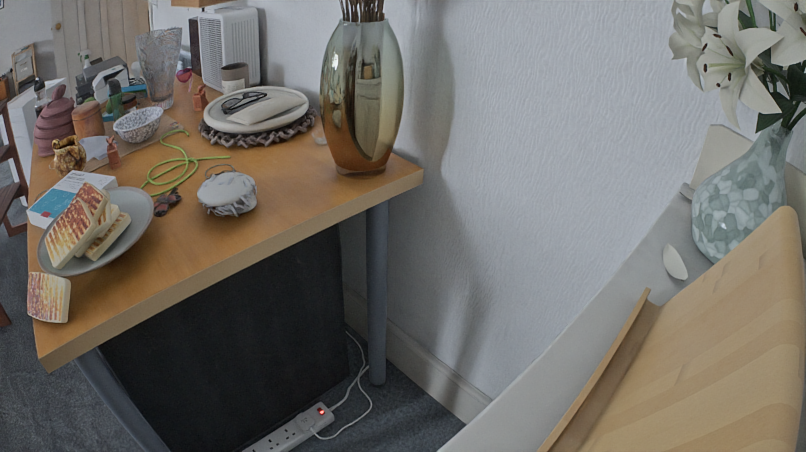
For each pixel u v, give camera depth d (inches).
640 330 12.53
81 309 20.22
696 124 20.05
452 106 32.53
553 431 9.28
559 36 23.94
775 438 3.71
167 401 31.86
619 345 11.46
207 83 51.38
